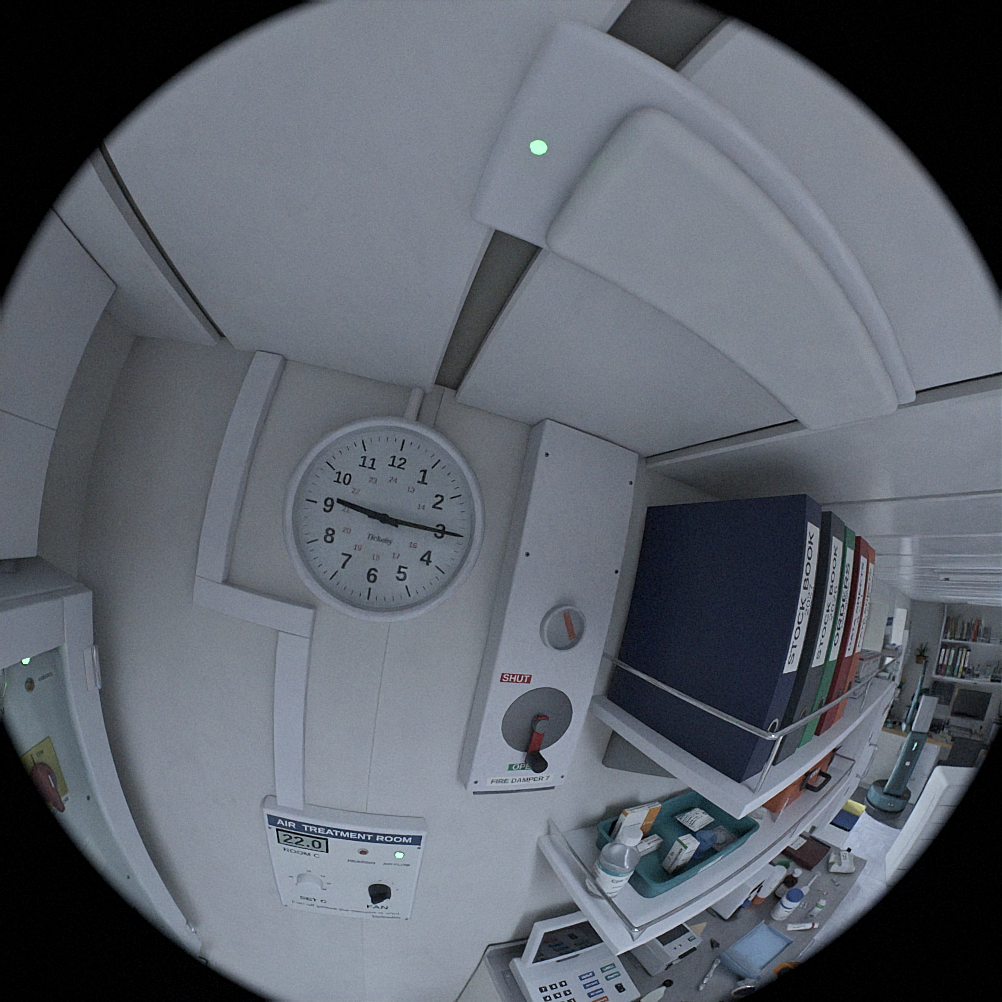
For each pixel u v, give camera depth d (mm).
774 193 67
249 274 193
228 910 213
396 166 112
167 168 68
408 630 397
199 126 52
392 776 373
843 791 462
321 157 100
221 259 169
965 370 72
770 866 453
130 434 280
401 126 87
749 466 388
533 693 388
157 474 297
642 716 385
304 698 333
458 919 371
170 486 305
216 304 230
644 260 113
